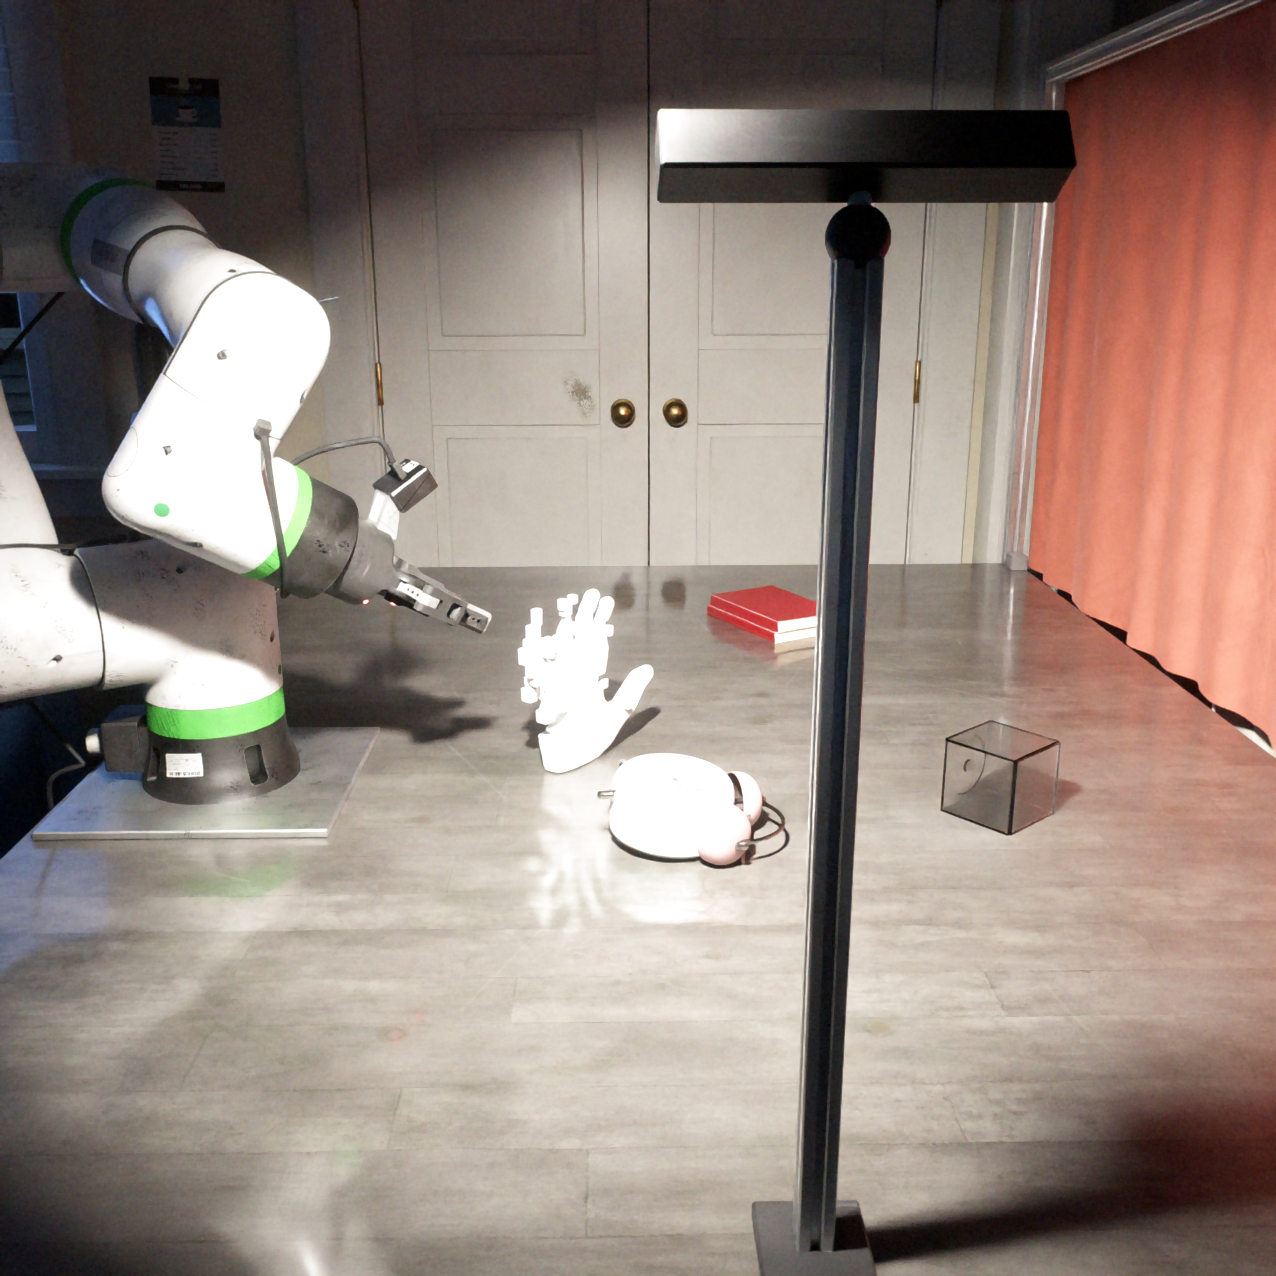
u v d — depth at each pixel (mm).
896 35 2535
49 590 1129
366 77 2547
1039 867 1124
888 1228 705
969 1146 770
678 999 925
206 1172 750
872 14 2534
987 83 2544
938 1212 717
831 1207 665
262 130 2574
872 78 2558
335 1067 848
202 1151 768
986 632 1833
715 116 512
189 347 973
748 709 1522
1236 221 1483
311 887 1092
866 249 523
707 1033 884
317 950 992
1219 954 982
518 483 2792
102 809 1229
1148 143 1718
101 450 2738
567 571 2203
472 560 2841
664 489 2795
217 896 1077
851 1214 699
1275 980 946
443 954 986
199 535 1007
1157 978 949
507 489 2796
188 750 1233
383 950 992
